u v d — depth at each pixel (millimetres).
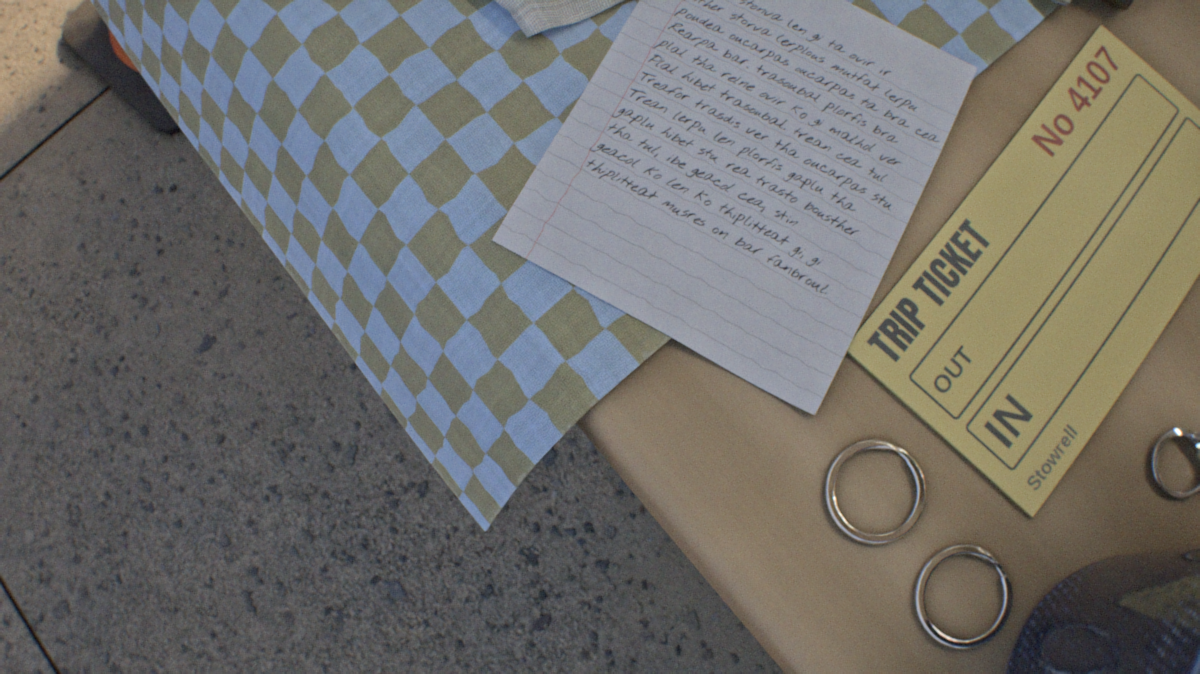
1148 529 285
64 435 1339
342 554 1294
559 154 314
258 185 361
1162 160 310
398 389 349
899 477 292
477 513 348
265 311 1371
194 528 1306
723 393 299
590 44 324
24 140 1445
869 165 311
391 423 1331
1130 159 311
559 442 1320
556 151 314
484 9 328
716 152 314
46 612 1283
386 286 327
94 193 1420
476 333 310
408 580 1285
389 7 328
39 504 1317
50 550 1303
